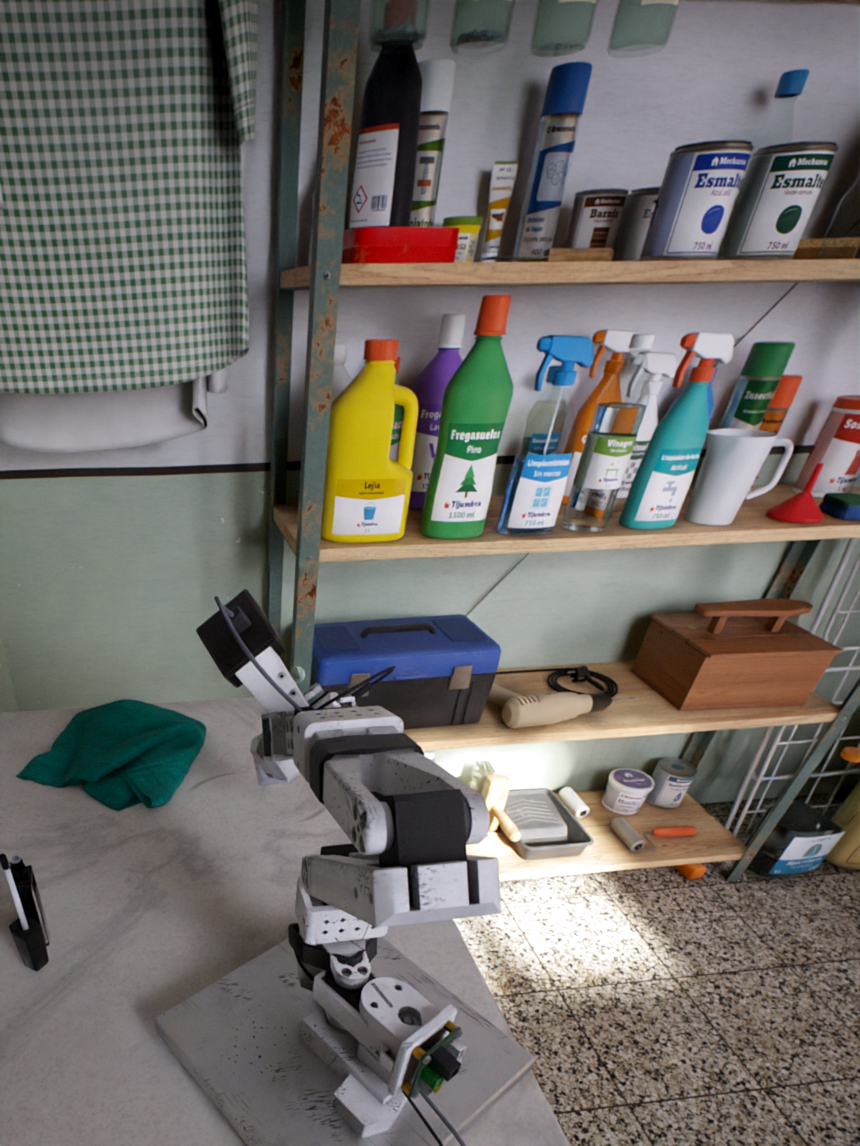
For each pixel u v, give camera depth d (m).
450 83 0.986
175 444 1.331
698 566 1.628
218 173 0.808
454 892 0.250
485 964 1.655
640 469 1.185
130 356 0.882
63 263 0.823
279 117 1.042
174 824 0.654
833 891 1.845
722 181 0.916
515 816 1.900
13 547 1.421
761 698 1.535
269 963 0.493
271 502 1.381
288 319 1.207
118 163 0.774
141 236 0.812
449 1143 0.396
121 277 0.834
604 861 1.795
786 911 1.787
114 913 0.559
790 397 1.317
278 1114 0.401
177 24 0.708
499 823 1.790
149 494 1.384
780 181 0.935
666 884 1.873
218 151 0.796
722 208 0.936
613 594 1.649
